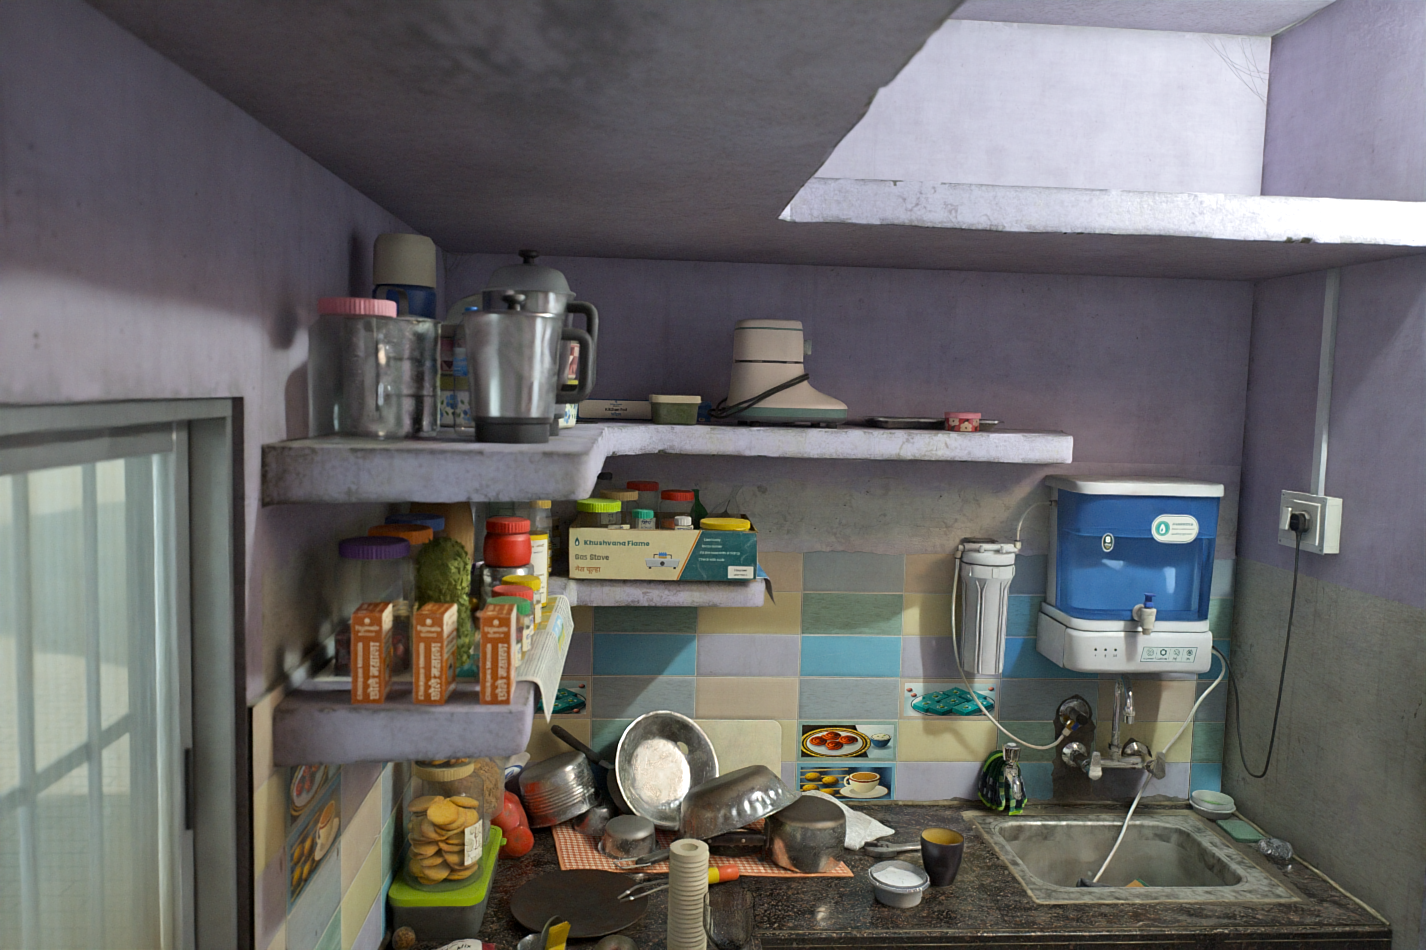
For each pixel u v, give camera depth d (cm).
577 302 148.8
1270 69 235.6
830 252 210.0
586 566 203.7
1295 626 222.5
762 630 237.8
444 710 121.2
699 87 96.4
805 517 237.3
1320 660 214.2
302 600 133.2
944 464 238.7
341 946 151.9
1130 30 233.2
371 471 118.1
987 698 242.9
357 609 123.5
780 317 233.2
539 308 145.6
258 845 116.3
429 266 151.6
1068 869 235.3
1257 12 221.3
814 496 237.1
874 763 242.4
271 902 120.8
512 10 77.8
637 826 214.4
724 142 117.8
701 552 204.5
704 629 236.8
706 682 237.9
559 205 163.3
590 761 237.8
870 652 240.0
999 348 237.3
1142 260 209.6
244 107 108.1
